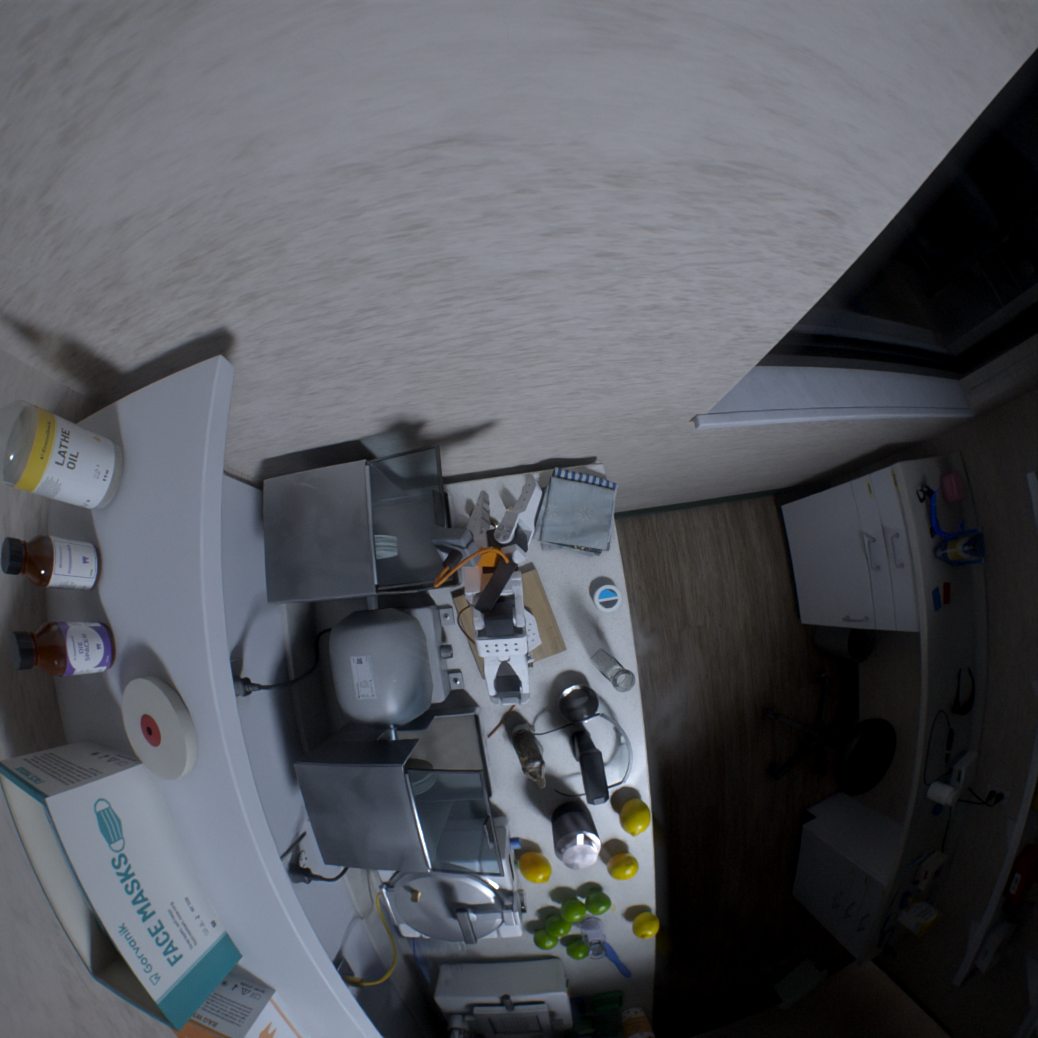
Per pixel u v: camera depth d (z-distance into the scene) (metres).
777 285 0.279
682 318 0.336
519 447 0.654
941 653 0.728
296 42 0.066
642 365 0.425
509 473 0.797
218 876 0.145
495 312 0.307
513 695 0.458
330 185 0.158
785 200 0.182
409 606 0.689
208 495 0.199
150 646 0.176
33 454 0.115
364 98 0.110
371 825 0.392
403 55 0.091
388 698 0.469
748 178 0.169
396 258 0.229
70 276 0.119
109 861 0.085
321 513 0.467
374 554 0.454
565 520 0.698
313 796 0.398
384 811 0.396
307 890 0.392
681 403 0.545
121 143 0.067
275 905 0.144
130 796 0.129
